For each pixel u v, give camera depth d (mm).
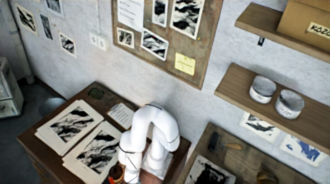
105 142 1371
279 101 798
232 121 1213
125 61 1504
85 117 1499
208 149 1135
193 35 1076
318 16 583
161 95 1454
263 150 1182
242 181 1022
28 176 1776
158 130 1117
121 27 1350
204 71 1141
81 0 1469
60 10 1660
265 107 821
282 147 1099
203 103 1274
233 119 1202
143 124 895
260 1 850
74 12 1577
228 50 1027
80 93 1672
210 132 1223
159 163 1230
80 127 1431
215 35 1030
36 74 2583
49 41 1990
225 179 996
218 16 958
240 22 687
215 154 1117
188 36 1103
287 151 1093
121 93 1718
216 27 992
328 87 852
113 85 1730
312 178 1087
